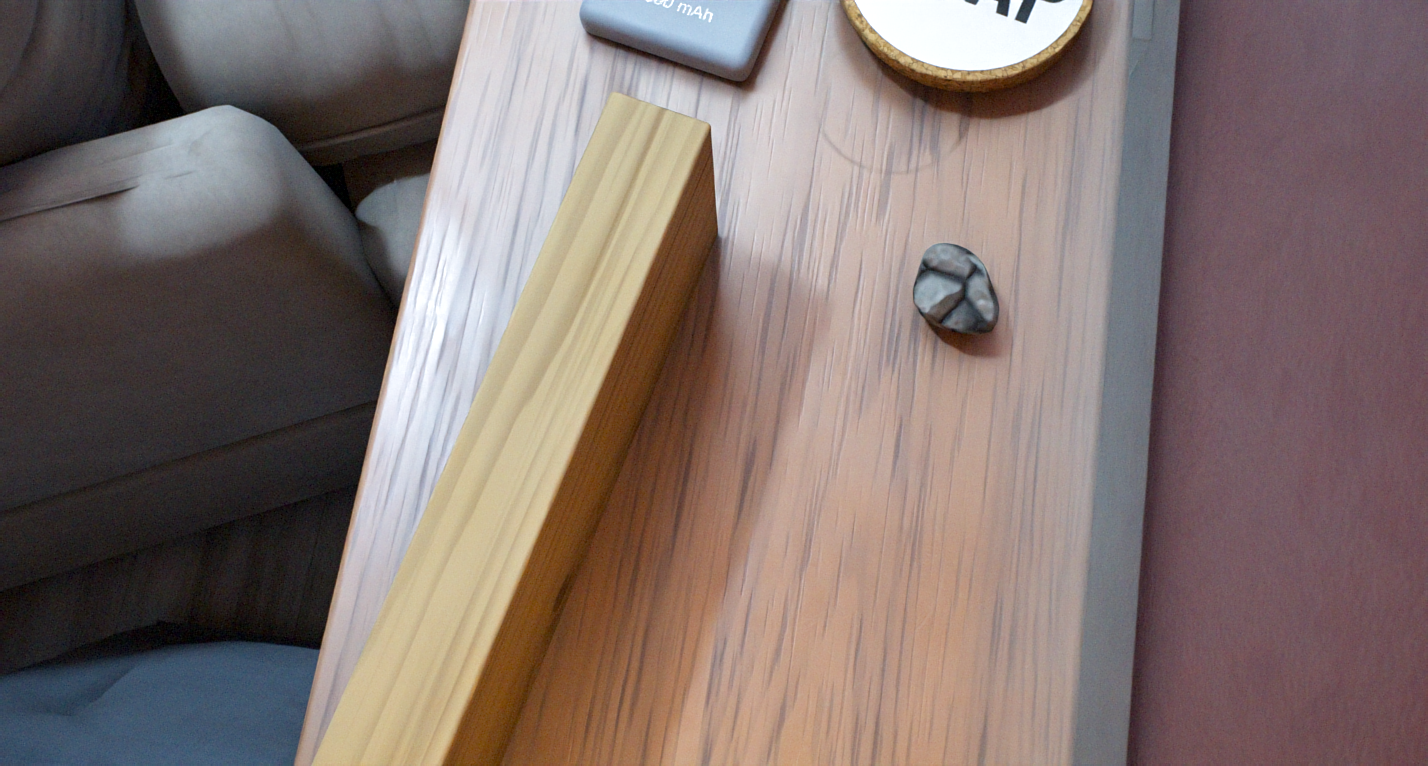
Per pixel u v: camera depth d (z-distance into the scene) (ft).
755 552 1.296
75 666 3.042
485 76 1.439
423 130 2.451
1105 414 1.542
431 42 2.216
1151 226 1.458
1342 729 0.818
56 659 3.154
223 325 2.387
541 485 1.034
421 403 1.341
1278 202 1.068
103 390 2.499
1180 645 1.150
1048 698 1.254
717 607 1.282
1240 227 1.153
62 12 1.978
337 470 3.552
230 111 2.088
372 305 2.604
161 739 2.584
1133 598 1.316
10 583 3.709
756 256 1.378
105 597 3.945
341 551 3.972
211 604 3.935
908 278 1.370
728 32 1.394
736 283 1.371
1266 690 0.946
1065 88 1.425
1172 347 1.308
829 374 1.343
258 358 2.596
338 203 2.478
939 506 1.305
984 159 1.404
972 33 1.371
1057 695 1.255
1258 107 1.152
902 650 1.268
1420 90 0.839
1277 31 1.131
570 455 1.041
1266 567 0.980
